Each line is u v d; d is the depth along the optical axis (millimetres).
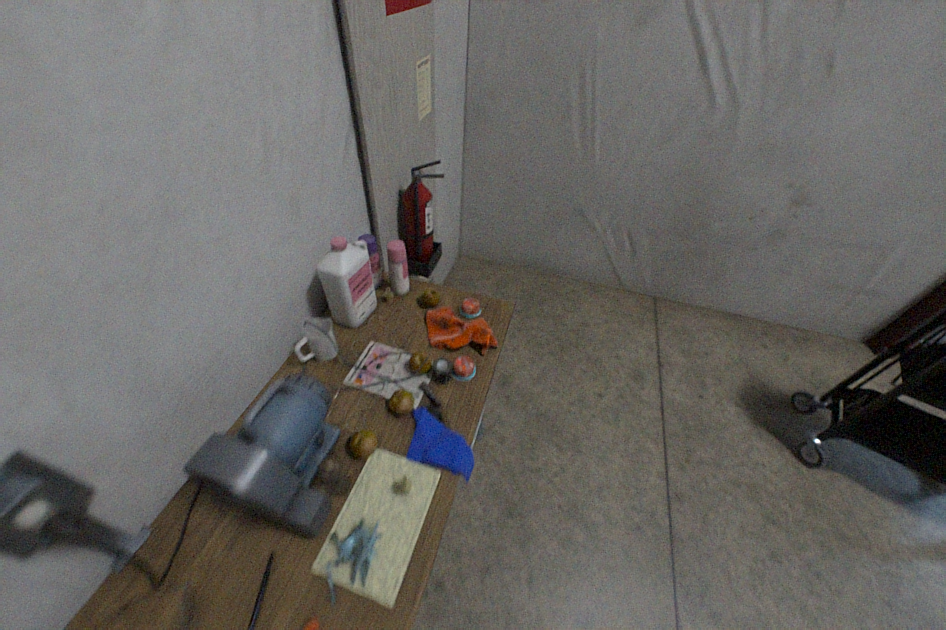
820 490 1770
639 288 2732
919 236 1959
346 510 822
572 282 2824
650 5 1695
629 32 1782
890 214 1936
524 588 1483
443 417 990
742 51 1701
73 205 567
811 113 1767
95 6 535
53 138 527
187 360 826
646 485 1773
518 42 1951
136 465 771
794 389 2173
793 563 1559
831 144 1821
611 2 1730
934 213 1873
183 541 778
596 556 1565
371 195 1367
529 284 2799
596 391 2141
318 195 1124
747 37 1665
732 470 1831
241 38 760
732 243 2296
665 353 2348
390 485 861
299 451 793
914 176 1802
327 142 1103
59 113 526
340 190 1227
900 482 1803
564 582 1499
